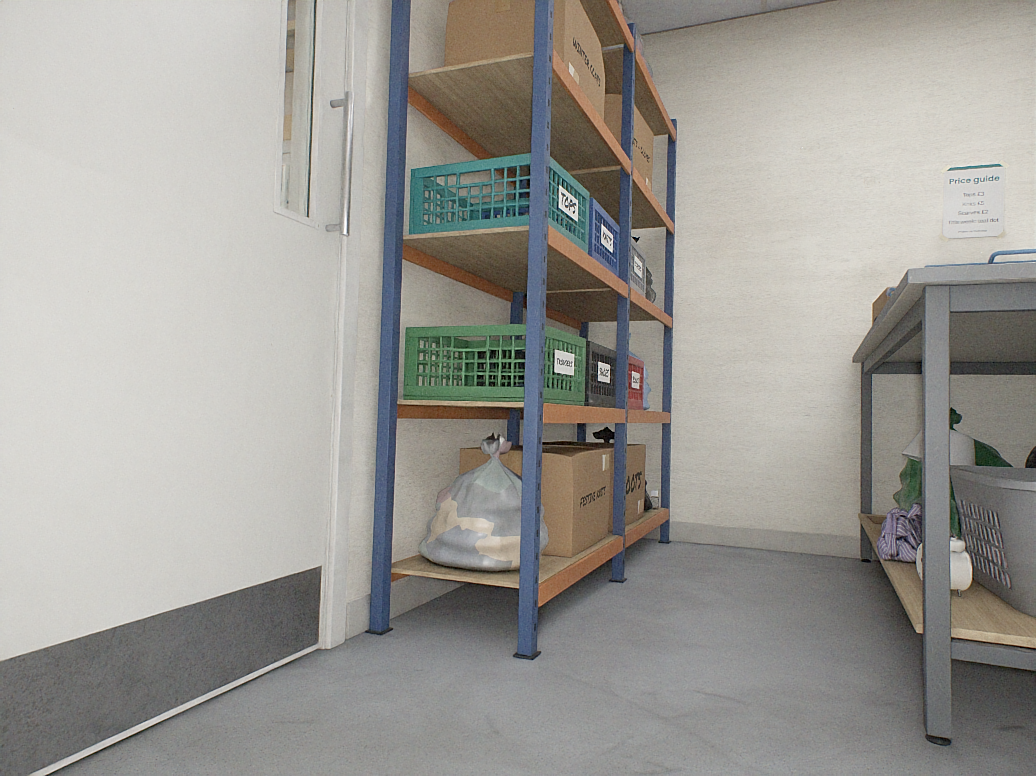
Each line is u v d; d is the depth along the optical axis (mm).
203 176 1380
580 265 2029
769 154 3334
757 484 3276
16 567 1065
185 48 1341
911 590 1644
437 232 1962
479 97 2069
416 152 2114
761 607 2233
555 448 2414
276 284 1567
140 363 1254
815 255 3236
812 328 3224
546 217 1770
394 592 2007
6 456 1050
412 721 1341
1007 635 1321
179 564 1335
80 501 1155
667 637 1897
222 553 1431
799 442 3219
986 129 3018
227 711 1368
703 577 2629
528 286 1751
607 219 2388
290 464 1614
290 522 1616
